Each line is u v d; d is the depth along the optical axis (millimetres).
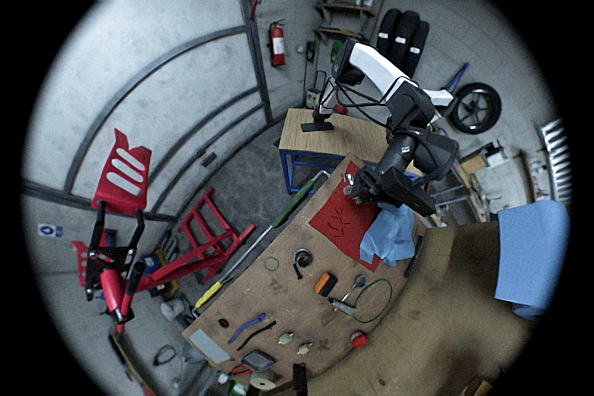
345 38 624
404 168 152
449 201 697
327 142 540
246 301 266
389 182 112
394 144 153
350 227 349
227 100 860
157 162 627
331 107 378
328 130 569
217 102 794
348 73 192
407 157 140
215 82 625
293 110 626
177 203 1084
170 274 350
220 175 1394
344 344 201
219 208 1253
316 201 376
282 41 553
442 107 197
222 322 225
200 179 1250
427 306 131
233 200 1288
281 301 272
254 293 278
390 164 163
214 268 913
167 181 822
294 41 682
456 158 516
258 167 1428
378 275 292
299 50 798
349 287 285
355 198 273
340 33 559
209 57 411
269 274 302
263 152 1504
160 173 706
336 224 353
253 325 234
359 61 136
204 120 806
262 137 1596
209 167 1272
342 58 155
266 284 290
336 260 317
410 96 87
